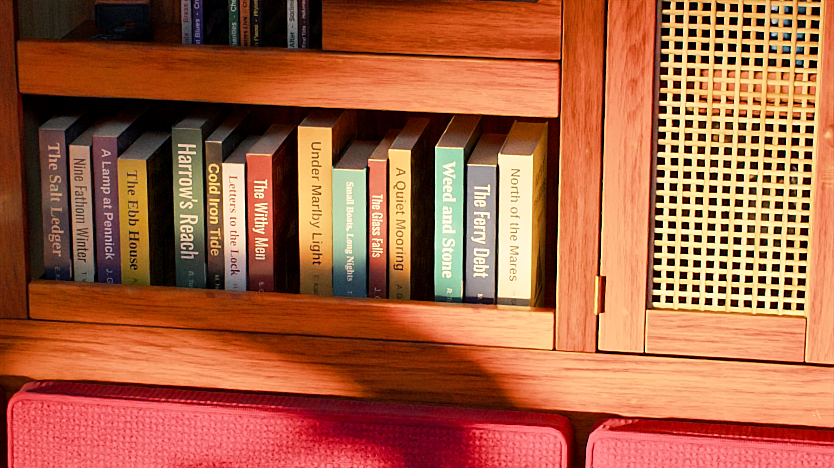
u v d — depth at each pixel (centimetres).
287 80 235.7
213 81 236.9
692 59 239.7
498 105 233.0
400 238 242.7
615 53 229.8
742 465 233.8
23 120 247.6
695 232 234.5
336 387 244.6
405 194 241.2
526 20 230.3
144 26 255.6
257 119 267.2
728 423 239.0
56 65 239.1
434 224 267.5
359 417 239.3
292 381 245.2
